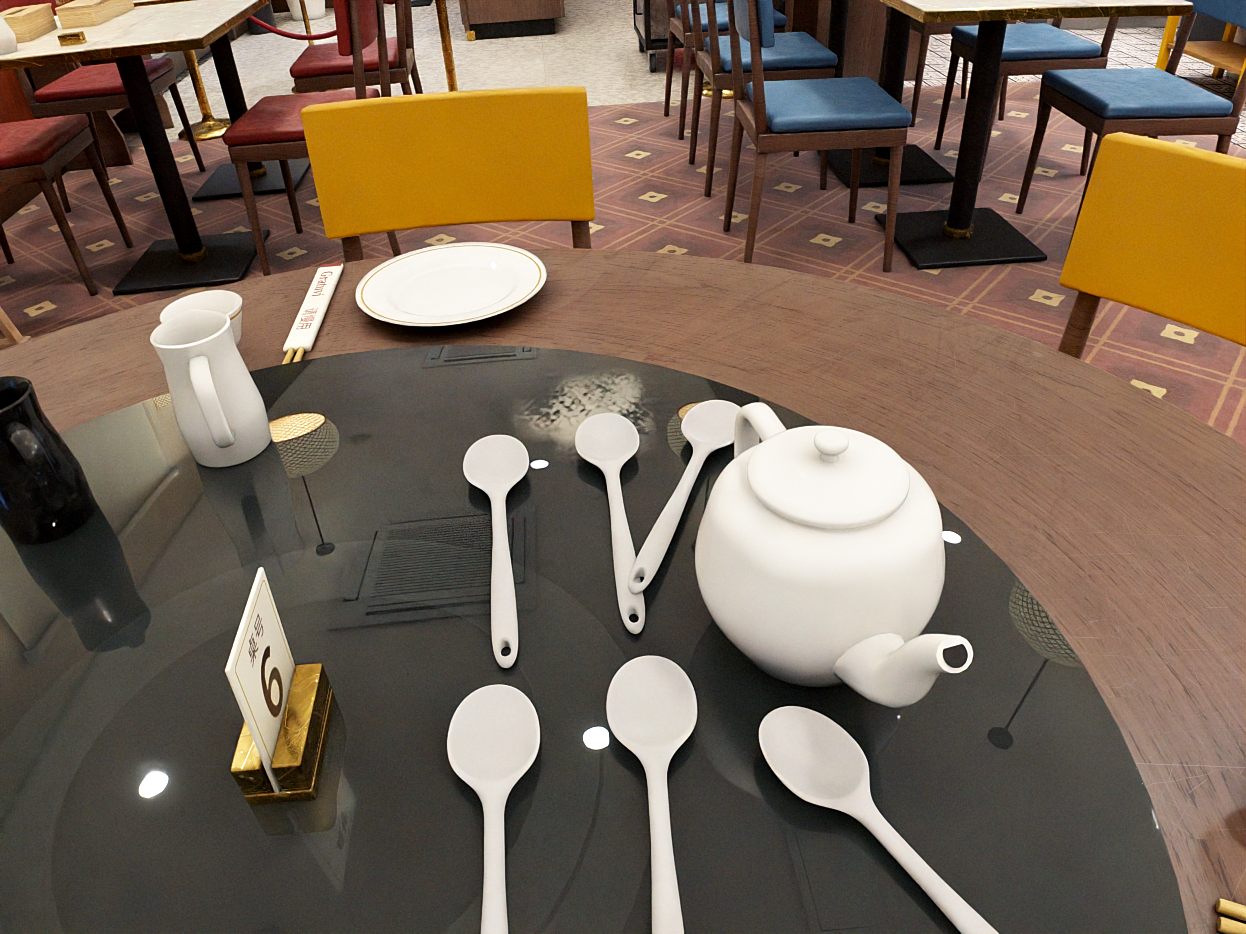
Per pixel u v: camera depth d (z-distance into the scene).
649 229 2.947
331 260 2.860
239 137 2.480
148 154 2.646
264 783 0.389
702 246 2.817
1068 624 0.510
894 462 0.410
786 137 2.356
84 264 2.686
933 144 3.569
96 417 0.738
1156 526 0.574
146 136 2.609
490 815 0.379
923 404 0.700
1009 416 0.682
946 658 0.329
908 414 0.690
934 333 0.791
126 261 2.951
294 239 3.024
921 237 2.764
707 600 0.431
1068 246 2.723
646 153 3.599
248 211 2.618
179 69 5.305
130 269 2.842
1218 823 0.404
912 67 4.368
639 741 0.410
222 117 4.421
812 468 0.402
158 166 2.665
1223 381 2.074
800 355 0.769
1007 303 2.430
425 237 2.978
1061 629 0.507
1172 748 0.439
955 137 3.636
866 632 0.391
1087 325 1.108
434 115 1.247
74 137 2.705
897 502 0.391
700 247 2.811
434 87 4.672
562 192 1.297
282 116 2.573
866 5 4.172
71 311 2.655
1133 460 0.631
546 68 4.903
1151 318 2.335
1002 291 2.490
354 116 1.229
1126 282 1.031
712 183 3.281
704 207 3.088
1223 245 0.941
